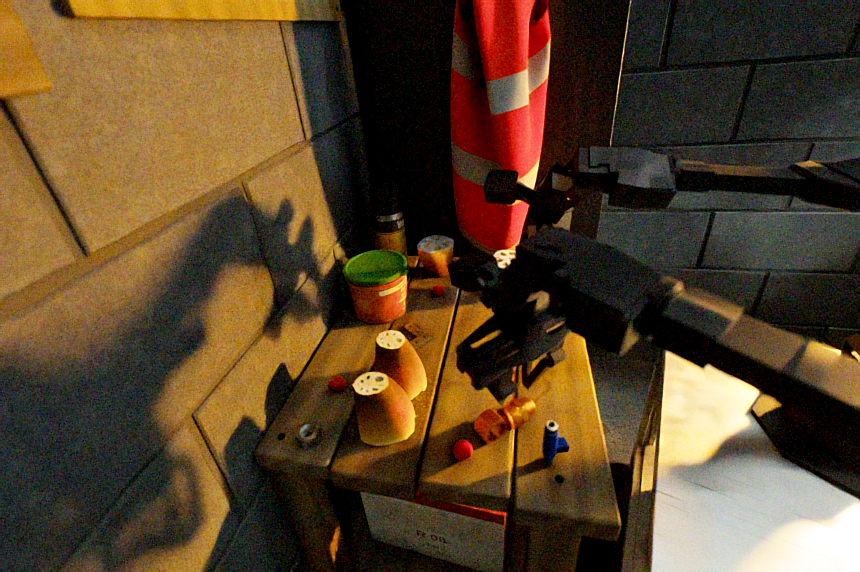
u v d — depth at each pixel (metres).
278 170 0.593
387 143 0.908
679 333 0.260
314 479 0.597
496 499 0.468
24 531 0.294
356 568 0.772
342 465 0.515
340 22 0.779
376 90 0.856
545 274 0.332
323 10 0.685
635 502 0.958
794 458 0.603
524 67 0.629
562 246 0.329
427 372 0.642
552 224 0.609
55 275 0.314
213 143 0.465
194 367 0.447
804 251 1.214
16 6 0.280
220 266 0.483
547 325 0.427
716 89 1.068
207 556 0.476
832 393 0.211
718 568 0.502
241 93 0.509
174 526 0.428
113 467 0.359
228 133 0.488
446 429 0.547
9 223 0.280
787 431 0.642
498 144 0.683
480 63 0.718
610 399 1.391
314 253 0.708
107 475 0.354
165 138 0.401
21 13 0.282
